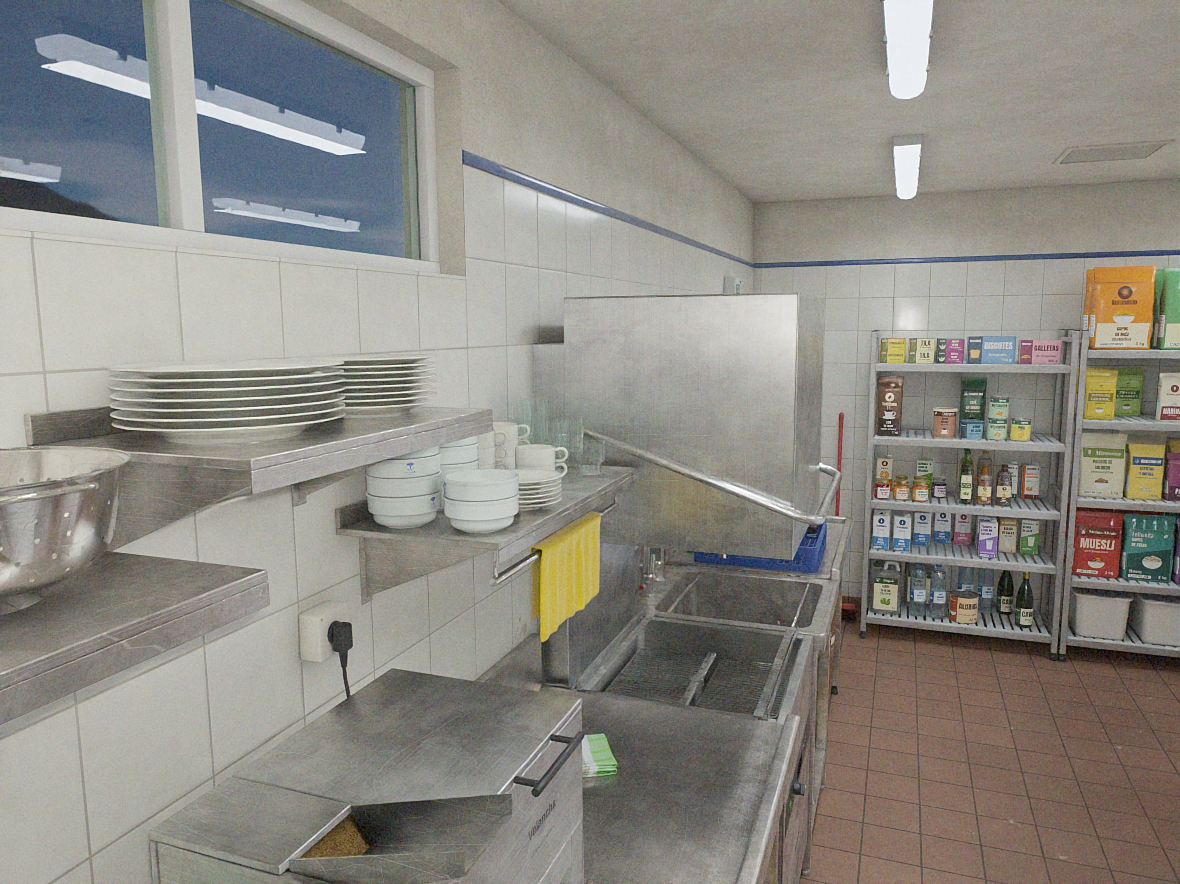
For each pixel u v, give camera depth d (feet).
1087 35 7.306
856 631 16.649
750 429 6.633
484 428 4.246
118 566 2.676
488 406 6.539
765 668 8.787
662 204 10.922
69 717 3.301
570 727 4.179
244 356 4.099
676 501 6.926
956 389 16.492
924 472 16.511
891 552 15.944
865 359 17.015
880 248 16.654
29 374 3.094
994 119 10.314
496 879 3.448
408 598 5.573
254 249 4.420
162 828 3.217
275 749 3.812
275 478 2.837
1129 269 14.299
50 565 2.166
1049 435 15.817
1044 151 12.280
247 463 2.735
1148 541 14.608
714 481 6.680
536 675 7.409
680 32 7.153
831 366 17.266
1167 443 15.362
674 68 8.159
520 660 7.076
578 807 4.336
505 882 3.531
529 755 3.742
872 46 7.554
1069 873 9.305
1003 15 6.814
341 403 3.497
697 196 12.695
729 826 5.413
